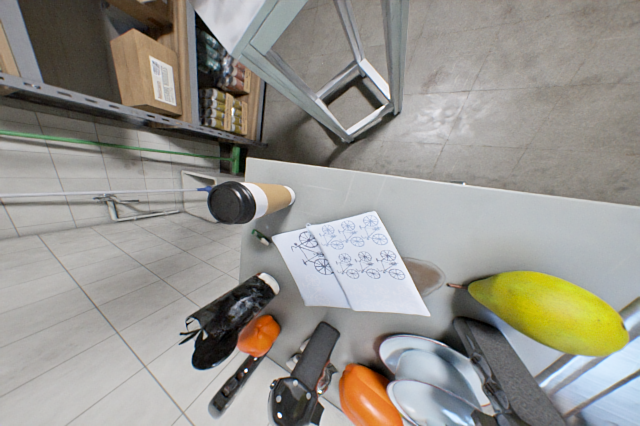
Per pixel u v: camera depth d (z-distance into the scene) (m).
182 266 0.693
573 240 0.142
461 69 0.733
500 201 0.156
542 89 0.650
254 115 1.121
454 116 0.780
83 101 0.536
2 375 0.323
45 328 0.409
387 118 0.899
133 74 0.676
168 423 0.292
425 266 0.199
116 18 0.725
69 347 0.379
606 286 0.140
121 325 0.439
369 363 0.274
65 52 0.693
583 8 0.571
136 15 0.683
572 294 0.116
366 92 0.913
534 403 0.118
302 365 0.225
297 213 0.265
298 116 1.120
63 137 0.753
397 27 0.372
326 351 0.249
